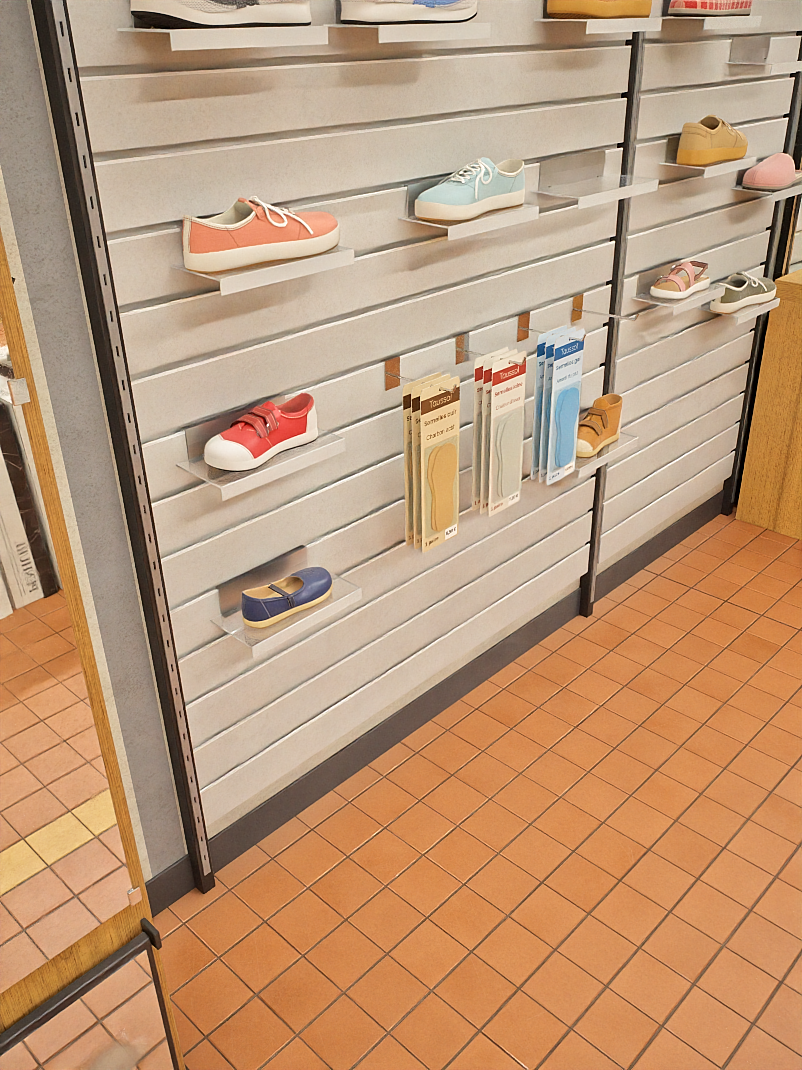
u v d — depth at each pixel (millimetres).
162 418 1435
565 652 2531
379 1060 1547
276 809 1970
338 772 2088
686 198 2350
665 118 2168
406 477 1779
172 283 1373
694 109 2245
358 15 1362
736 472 3124
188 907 1823
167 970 1702
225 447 1430
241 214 1372
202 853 1801
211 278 1300
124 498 1451
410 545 1986
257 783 1872
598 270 2168
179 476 1493
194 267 1307
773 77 2504
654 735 2233
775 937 1739
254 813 1922
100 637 1511
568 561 2508
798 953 1710
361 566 1890
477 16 1641
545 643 2569
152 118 1270
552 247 2012
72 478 1384
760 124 2504
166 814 1749
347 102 1497
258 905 1823
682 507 2928
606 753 2182
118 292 1316
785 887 1838
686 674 2437
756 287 2577
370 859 1919
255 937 1760
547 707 2331
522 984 1666
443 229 1751
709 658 2495
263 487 1631
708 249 2548
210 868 1836
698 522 3100
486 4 1647
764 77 2470
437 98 1635
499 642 2422
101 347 1327
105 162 1242
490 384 1840
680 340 2567
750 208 2617
